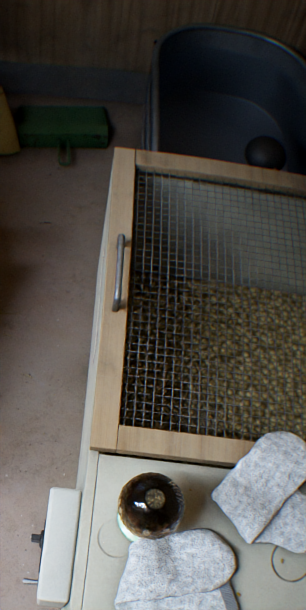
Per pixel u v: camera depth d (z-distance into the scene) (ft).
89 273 6.071
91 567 2.584
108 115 6.668
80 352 5.840
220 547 2.512
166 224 3.621
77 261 6.117
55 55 6.195
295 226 3.378
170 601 2.493
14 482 5.539
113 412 2.693
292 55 5.136
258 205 3.276
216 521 2.602
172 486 2.299
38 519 5.436
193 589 2.467
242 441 2.623
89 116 6.670
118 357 2.762
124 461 2.698
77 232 6.215
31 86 6.708
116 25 5.654
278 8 4.996
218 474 2.657
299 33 5.221
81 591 2.560
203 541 2.530
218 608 2.473
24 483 5.531
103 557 2.592
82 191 6.362
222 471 2.659
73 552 2.771
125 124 6.616
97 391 2.723
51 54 6.189
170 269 4.088
